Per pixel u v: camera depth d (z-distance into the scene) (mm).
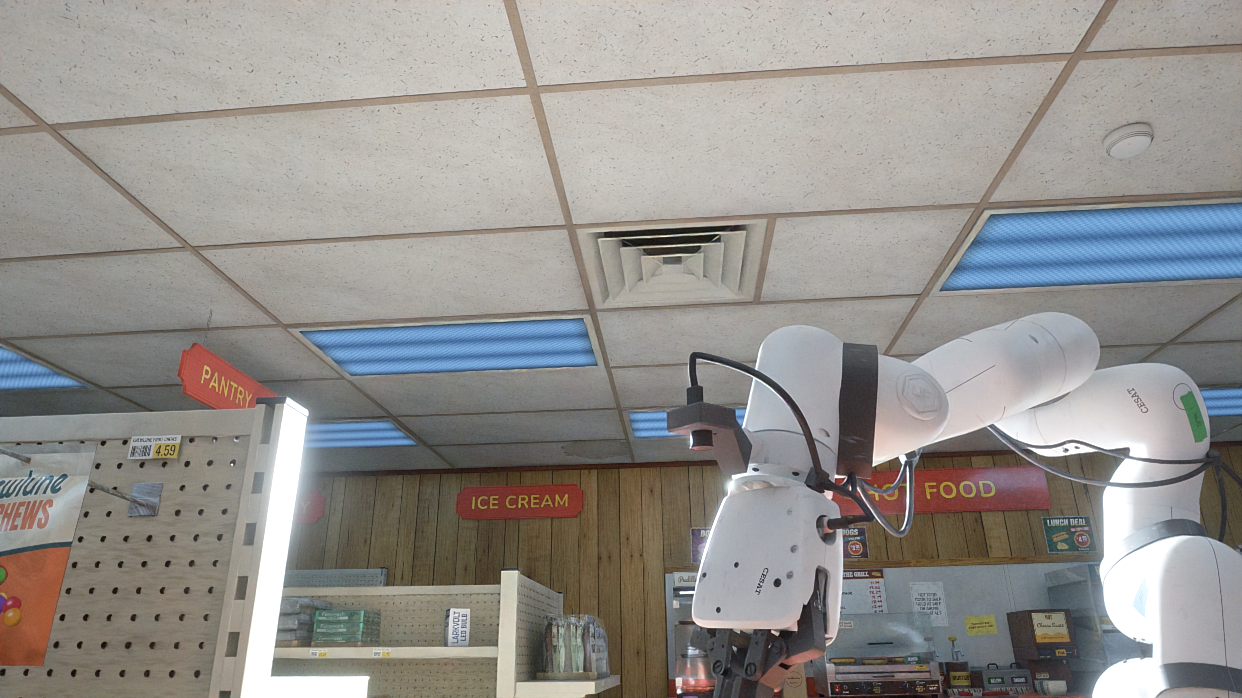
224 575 744
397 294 2749
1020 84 1766
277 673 2661
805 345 600
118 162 2001
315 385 3638
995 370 683
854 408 585
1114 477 798
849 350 606
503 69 1707
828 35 1623
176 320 2929
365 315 2912
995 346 687
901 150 1998
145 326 2977
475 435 4476
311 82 1735
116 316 2887
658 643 4697
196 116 1830
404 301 2803
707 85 1764
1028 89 1782
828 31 1613
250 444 780
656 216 2286
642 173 2082
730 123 1891
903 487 4908
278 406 794
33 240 2359
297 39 1613
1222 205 2238
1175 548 678
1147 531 733
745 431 561
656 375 3565
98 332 3025
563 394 3804
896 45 1651
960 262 2557
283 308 2844
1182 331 3151
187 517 770
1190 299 2862
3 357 3239
